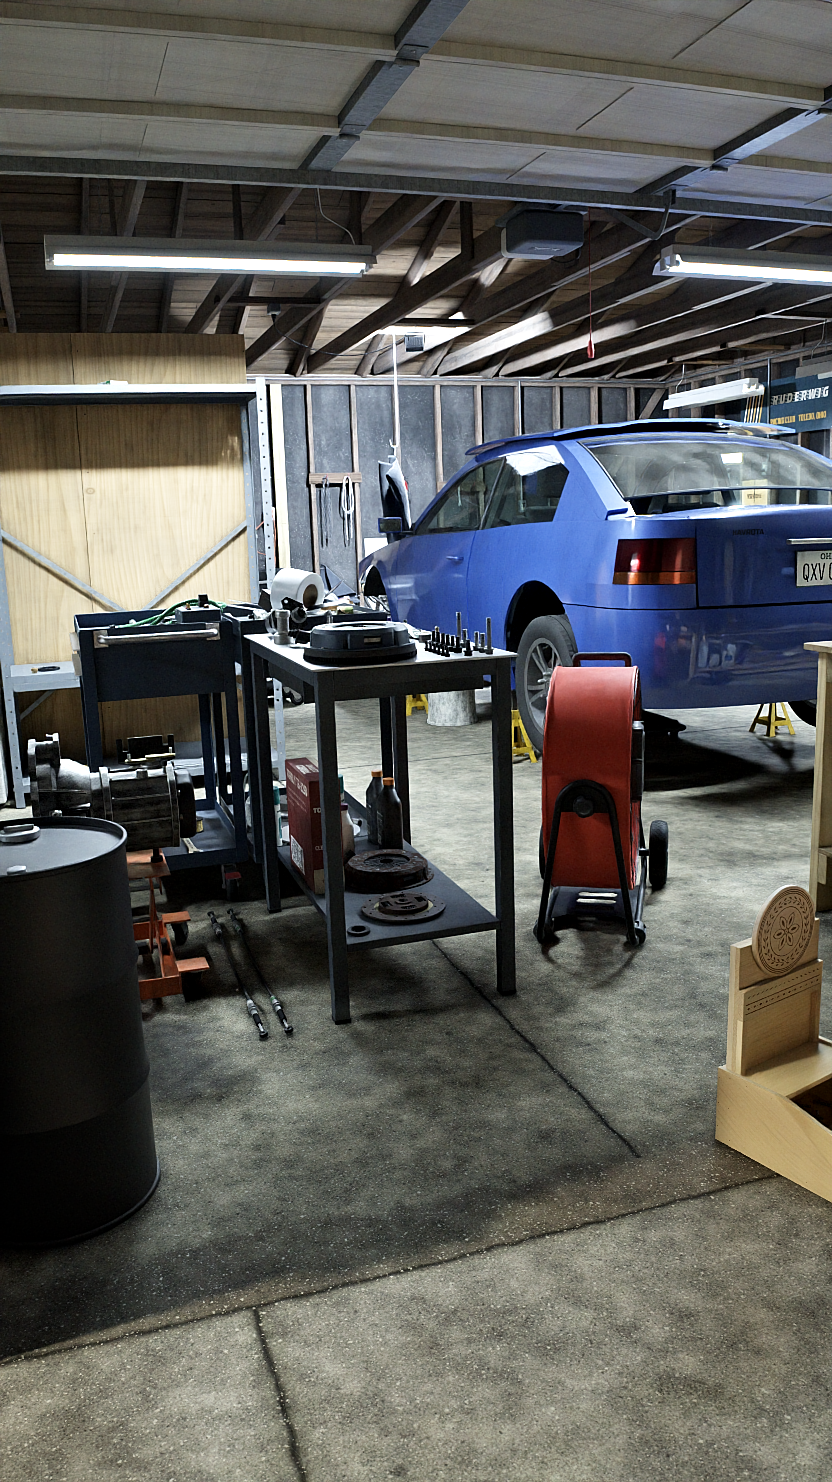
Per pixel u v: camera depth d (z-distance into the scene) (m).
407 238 7.864
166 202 7.050
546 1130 2.119
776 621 4.132
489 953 3.010
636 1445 1.367
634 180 3.652
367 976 2.884
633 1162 2.000
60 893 1.718
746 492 9.640
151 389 4.644
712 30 2.474
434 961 2.968
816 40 2.529
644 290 6.414
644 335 8.761
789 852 3.799
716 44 2.551
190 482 5.235
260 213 4.865
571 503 4.619
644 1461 1.342
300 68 2.632
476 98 2.868
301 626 3.112
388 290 8.567
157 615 3.770
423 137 3.077
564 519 4.641
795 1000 2.086
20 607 5.093
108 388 4.588
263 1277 1.719
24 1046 1.731
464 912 2.764
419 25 2.356
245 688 3.322
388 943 2.613
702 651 4.104
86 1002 1.772
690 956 2.936
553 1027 2.555
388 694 2.677
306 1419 1.430
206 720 4.045
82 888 1.745
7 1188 1.780
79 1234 1.819
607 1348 1.540
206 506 5.280
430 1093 2.276
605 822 2.879
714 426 5.344
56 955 1.727
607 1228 1.812
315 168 3.343
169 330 8.718
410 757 5.567
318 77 2.692
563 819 2.904
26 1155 1.768
